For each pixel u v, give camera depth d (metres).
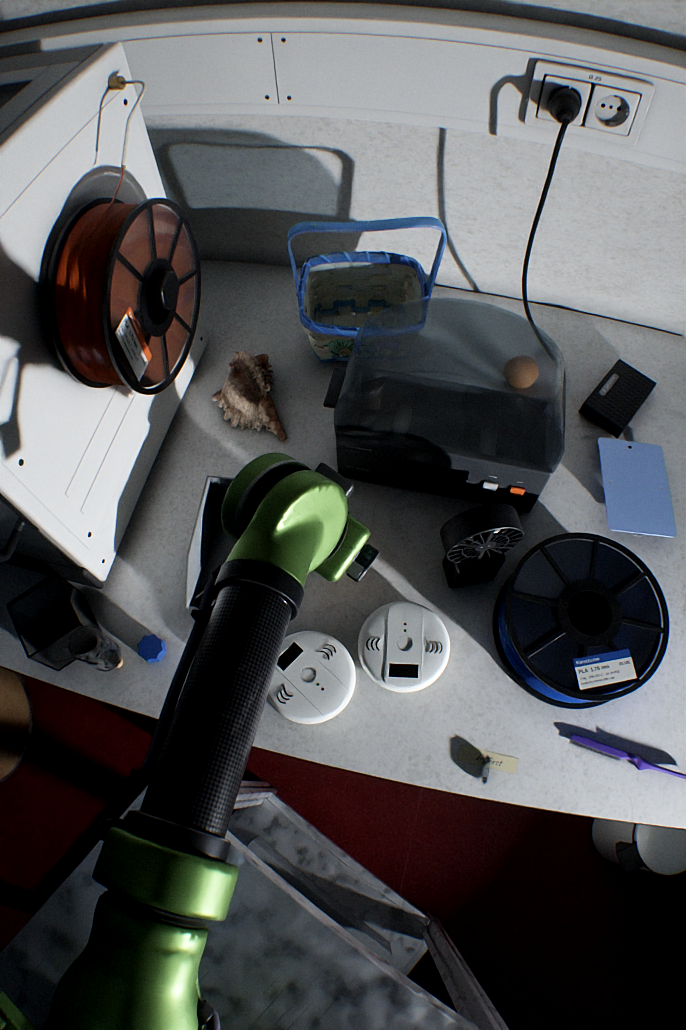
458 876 1.300
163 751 0.241
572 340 0.867
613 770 0.591
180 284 0.579
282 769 1.442
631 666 0.578
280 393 0.843
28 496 0.523
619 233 0.745
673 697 0.621
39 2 0.584
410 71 0.558
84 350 0.498
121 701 0.656
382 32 0.524
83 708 1.530
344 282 0.840
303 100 0.620
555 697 0.621
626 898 1.236
